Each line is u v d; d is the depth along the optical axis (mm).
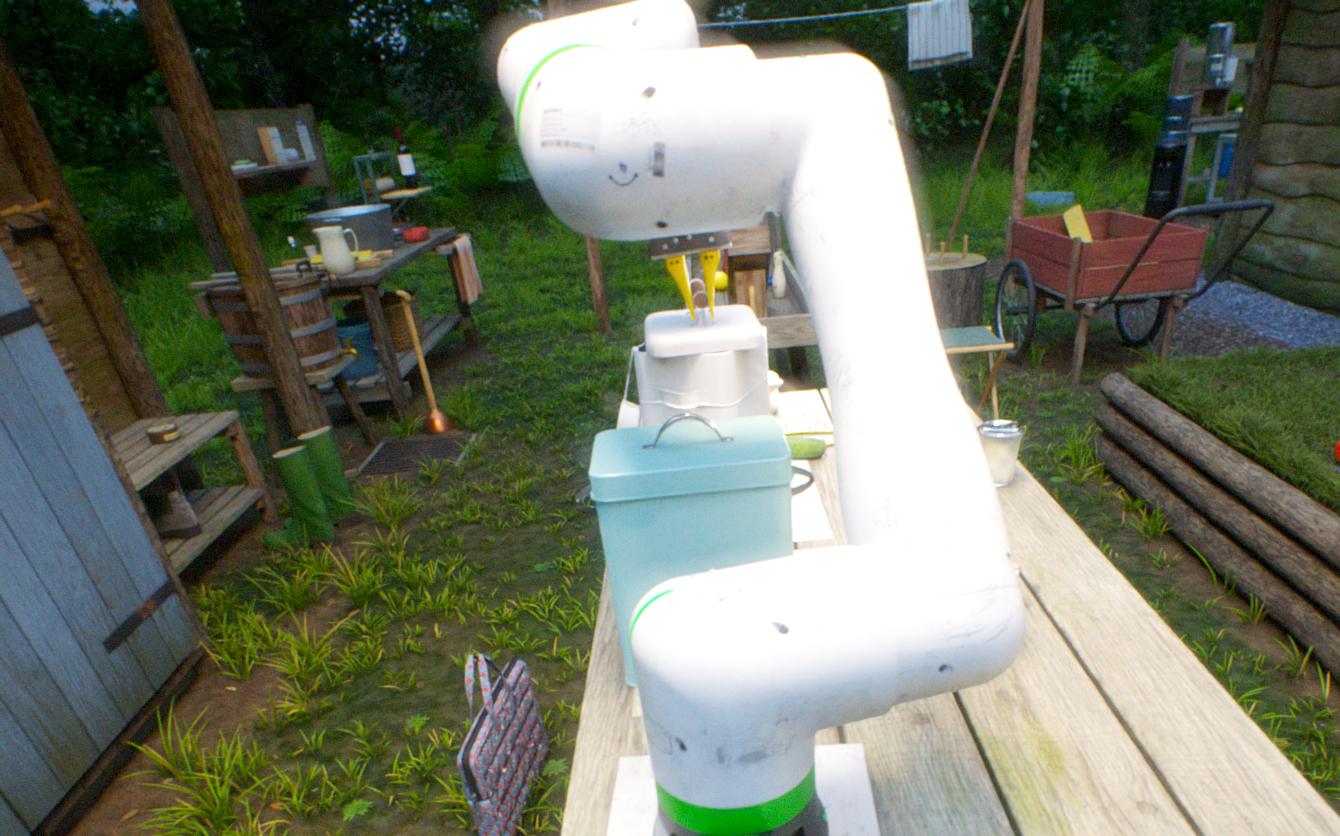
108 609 2106
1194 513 2678
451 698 2345
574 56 652
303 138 4902
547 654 2478
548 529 3209
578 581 2861
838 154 654
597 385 4628
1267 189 5371
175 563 2862
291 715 2335
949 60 5168
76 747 1960
